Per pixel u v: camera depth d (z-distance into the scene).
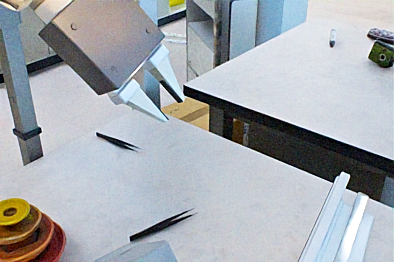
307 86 1.185
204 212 0.764
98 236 0.716
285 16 1.887
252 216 0.756
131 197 0.798
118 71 0.430
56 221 0.745
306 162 1.253
